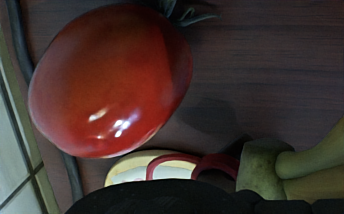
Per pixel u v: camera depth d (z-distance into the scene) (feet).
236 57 0.771
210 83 0.809
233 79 0.790
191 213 0.213
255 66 0.766
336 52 0.707
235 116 0.820
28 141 1.110
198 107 0.838
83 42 0.664
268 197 0.610
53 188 1.070
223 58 0.780
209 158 0.757
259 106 0.795
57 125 0.668
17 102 1.075
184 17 0.773
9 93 1.052
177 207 0.217
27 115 1.104
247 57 0.764
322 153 0.522
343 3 0.671
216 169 0.760
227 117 0.826
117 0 0.803
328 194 0.459
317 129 0.774
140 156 0.906
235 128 0.830
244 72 0.778
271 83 0.769
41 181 1.153
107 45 0.657
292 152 0.594
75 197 1.023
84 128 0.660
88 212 0.222
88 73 0.653
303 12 0.699
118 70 0.654
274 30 0.728
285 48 0.734
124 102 0.659
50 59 0.683
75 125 0.660
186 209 0.216
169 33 0.693
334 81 0.728
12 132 1.066
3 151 1.045
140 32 0.666
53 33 0.880
